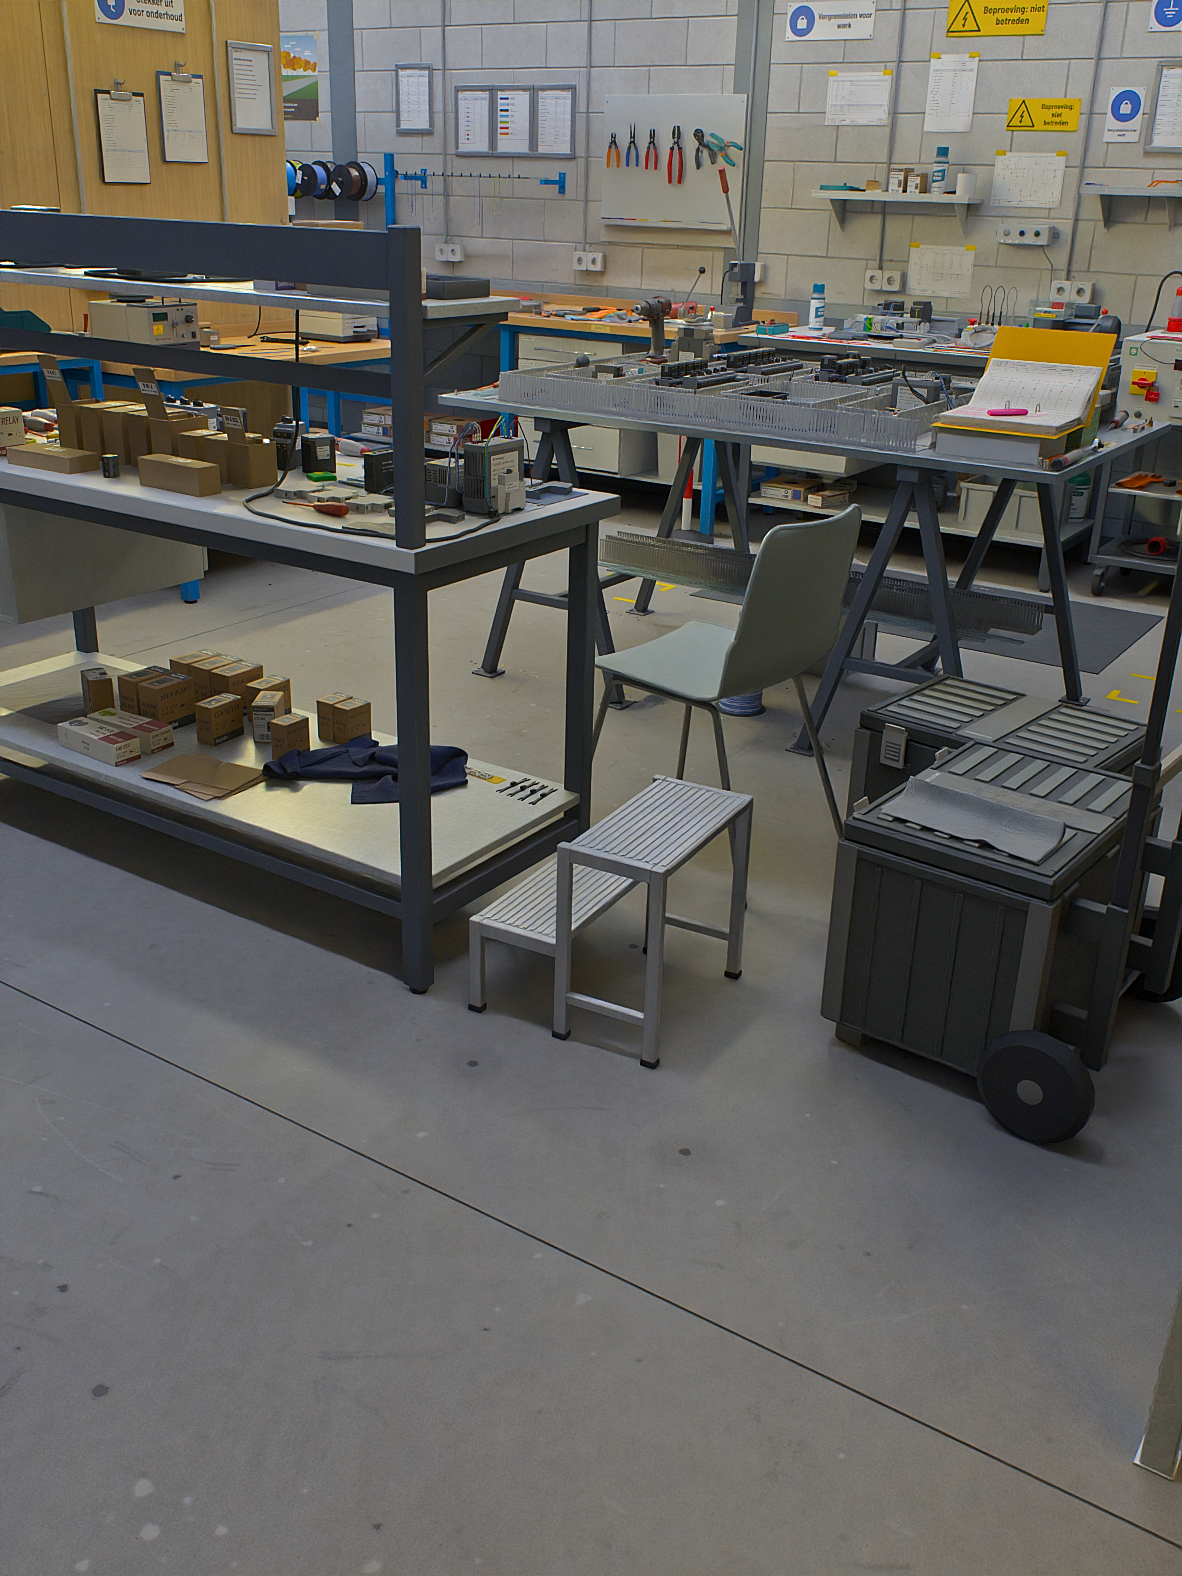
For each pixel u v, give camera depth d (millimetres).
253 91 5931
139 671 3542
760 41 6567
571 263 7462
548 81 7218
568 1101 2565
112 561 3458
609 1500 1791
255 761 3331
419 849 2754
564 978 2695
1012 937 2444
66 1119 2476
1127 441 3976
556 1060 2683
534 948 2708
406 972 2878
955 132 6230
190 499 2841
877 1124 2527
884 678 4836
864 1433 1899
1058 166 6043
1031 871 2400
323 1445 1856
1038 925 2403
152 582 3573
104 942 3044
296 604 5465
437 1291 2119
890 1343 2048
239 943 3056
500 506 2776
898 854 2538
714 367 4624
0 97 5043
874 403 4078
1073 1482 1836
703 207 6950
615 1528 1754
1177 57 5688
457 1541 1731
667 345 6509
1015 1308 2120
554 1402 1932
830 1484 1823
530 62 7241
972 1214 2312
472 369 8008
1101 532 5835
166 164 5671
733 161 6798
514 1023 2797
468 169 7630
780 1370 1996
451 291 2487
